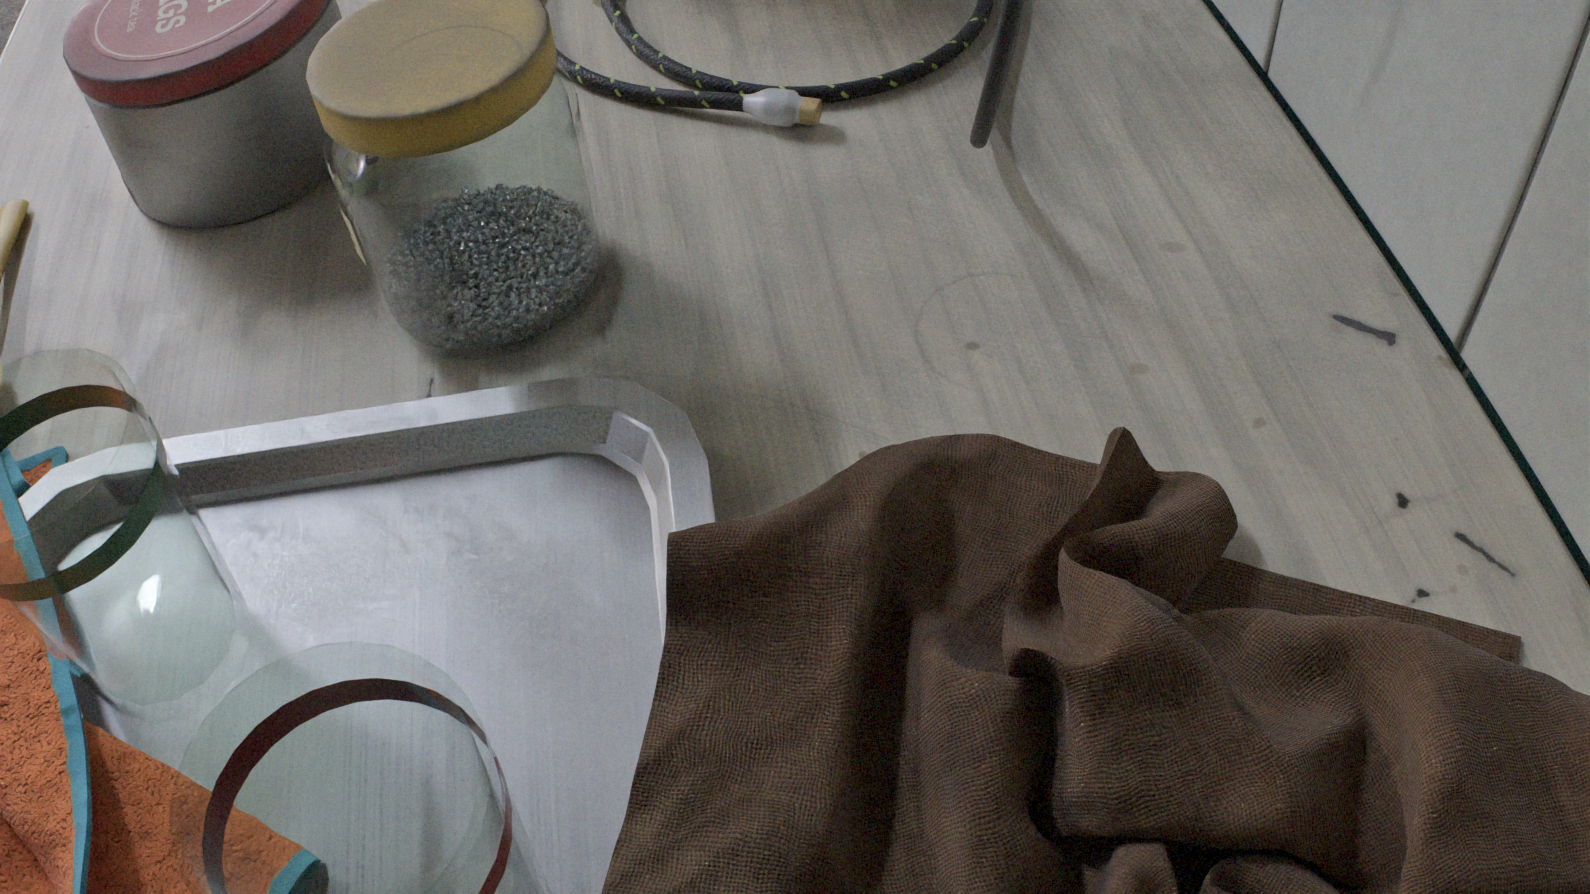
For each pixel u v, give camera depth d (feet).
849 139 1.583
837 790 1.008
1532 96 1.098
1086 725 0.974
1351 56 1.404
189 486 1.261
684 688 1.066
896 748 1.063
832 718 1.035
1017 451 1.258
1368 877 0.963
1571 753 0.977
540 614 1.168
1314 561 1.173
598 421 1.271
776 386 1.340
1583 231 1.067
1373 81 1.370
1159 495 1.189
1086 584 1.062
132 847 1.017
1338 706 1.043
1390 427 1.265
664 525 1.197
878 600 1.155
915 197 1.510
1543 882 0.904
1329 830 0.961
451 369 1.380
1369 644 1.065
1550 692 1.020
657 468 1.233
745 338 1.385
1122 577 1.129
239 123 1.458
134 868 1.007
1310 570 1.167
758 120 1.617
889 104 1.623
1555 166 1.088
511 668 1.134
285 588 1.198
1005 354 1.351
